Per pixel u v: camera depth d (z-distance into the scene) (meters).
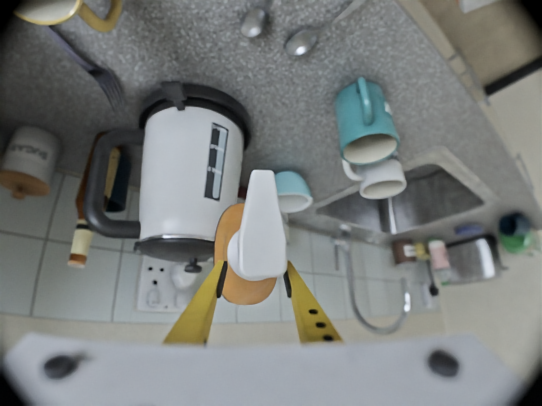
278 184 0.576
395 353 0.051
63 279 0.515
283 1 0.278
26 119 0.417
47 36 0.289
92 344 0.050
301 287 0.127
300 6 0.284
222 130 0.385
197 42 0.320
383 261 1.254
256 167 0.593
